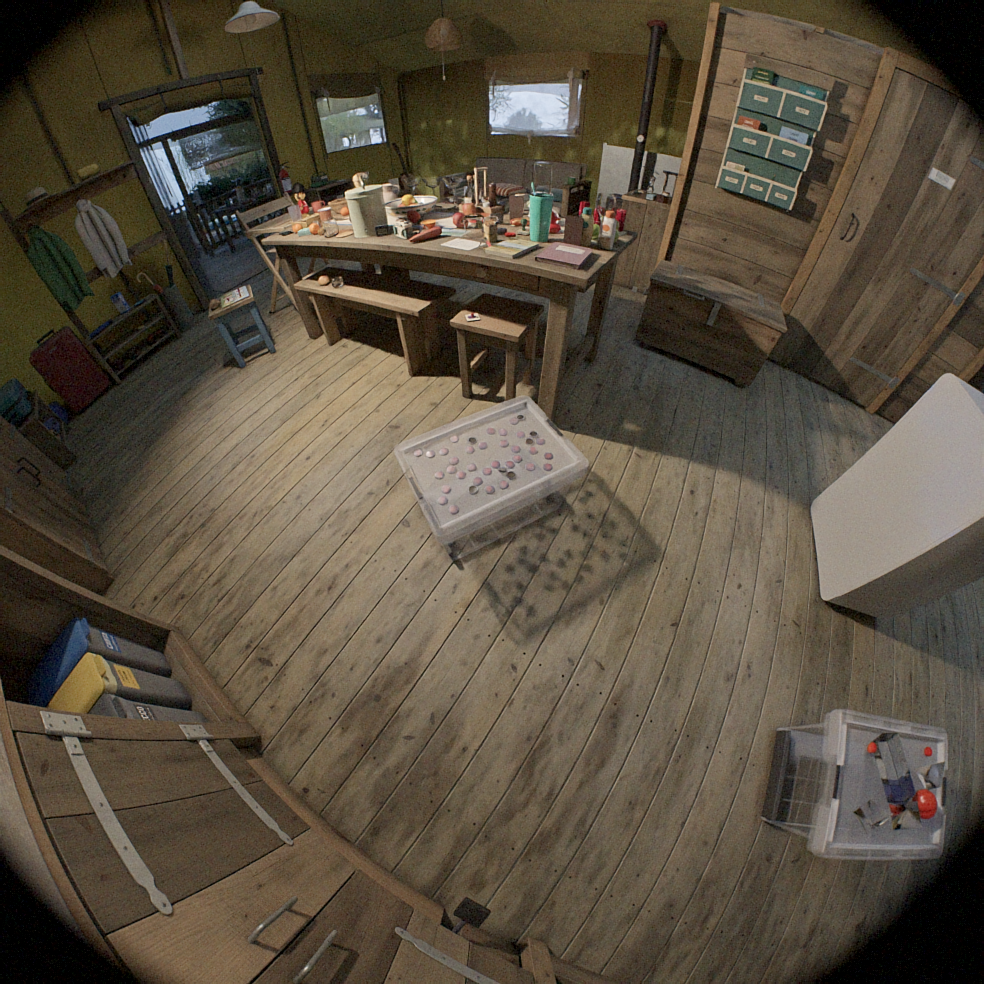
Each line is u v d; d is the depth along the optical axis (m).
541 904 0.557
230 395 1.901
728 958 0.351
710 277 1.728
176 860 0.264
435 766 0.820
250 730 0.825
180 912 0.188
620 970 0.398
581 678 0.963
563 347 1.255
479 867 0.635
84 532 1.139
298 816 0.594
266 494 1.427
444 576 1.197
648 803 0.710
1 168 0.769
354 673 0.988
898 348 1.302
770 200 1.271
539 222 1.114
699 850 0.594
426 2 1.654
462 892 0.588
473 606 1.124
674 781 0.738
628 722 0.866
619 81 2.235
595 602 1.111
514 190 3.284
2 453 0.802
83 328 1.890
